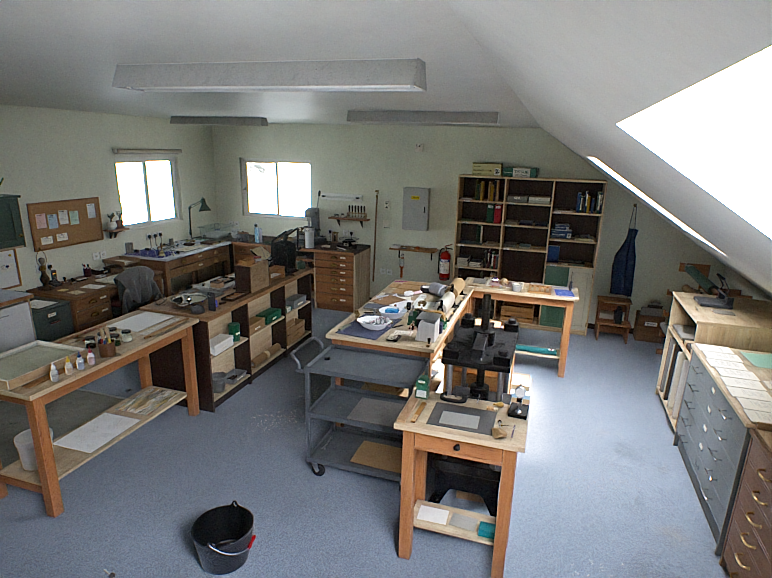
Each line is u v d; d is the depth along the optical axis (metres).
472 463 3.130
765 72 0.873
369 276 7.537
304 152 7.371
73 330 5.131
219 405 4.531
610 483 3.619
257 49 1.617
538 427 4.326
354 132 7.073
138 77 1.978
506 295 5.247
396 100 3.226
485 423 2.660
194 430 4.127
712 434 3.274
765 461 2.511
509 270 6.914
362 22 1.225
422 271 7.303
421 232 7.157
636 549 3.021
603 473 3.730
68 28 1.390
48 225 5.364
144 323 4.013
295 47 1.565
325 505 3.312
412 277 7.372
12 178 4.971
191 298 4.455
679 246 6.227
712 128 0.917
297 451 3.886
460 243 6.741
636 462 3.875
